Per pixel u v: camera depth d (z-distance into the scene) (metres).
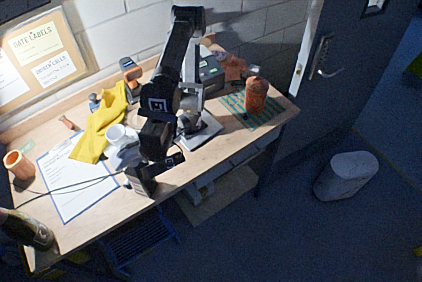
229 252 1.485
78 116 0.993
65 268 0.786
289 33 1.626
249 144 0.896
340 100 1.367
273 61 1.745
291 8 1.456
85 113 1.002
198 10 0.606
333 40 0.890
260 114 0.966
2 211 0.502
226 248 1.501
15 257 1.298
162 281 1.382
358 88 1.392
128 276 1.397
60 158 0.862
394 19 1.021
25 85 0.822
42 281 1.342
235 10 1.221
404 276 1.278
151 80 0.544
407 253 1.368
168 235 1.345
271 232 1.551
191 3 1.049
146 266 1.437
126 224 1.605
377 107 2.191
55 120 0.985
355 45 1.004
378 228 1.502
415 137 1.958
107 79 1.044
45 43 0.774
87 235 0.697
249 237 1.538
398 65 2.618
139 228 1.370
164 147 0.499
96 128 0.898
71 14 0.781
